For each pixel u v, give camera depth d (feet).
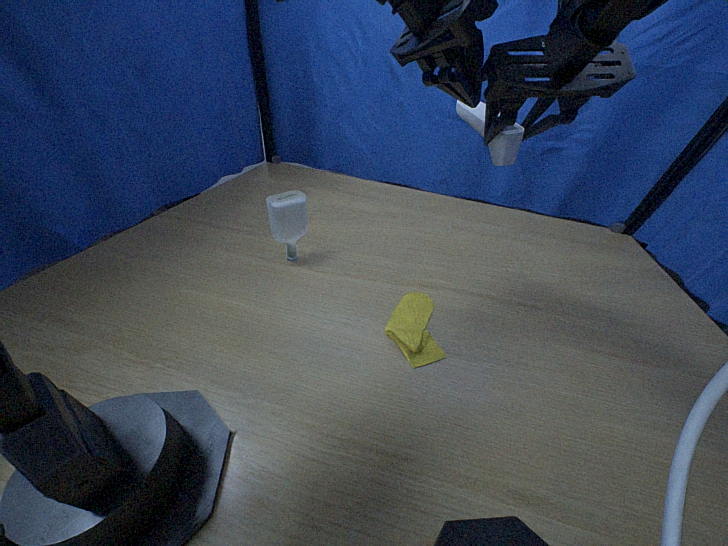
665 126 2.563
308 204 2.945
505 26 2.440
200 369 1.386
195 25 2.483
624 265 2.533
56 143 1.786
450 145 3.139
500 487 1.107
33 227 1.751
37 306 1.599
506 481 1.124
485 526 0.985
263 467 1.089
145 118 2.261
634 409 1.422
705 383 1.588
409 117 3.158
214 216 2.576
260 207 2.796
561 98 0.999
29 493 0.773
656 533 1.036
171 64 2.334
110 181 2.098
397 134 3.298
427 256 2.364
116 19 1.913
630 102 2.507
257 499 1.012
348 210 2.917
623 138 2.694
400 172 3.581
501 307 1.941
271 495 1.024
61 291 1.703
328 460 1.127
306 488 1.050
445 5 0.887
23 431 0.594
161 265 1.973
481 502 1.063
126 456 0.860
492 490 1.096
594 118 2.657
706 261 2.274
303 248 2.295
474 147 3.086
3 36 1.475
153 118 2.322
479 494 1.082
